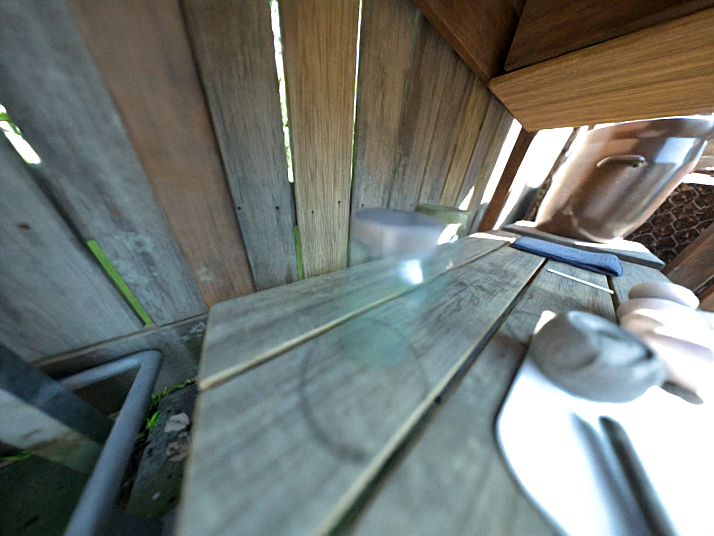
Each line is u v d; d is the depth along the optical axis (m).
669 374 0.160
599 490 0.095
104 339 0.226
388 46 0.281
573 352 0.133
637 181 0.552
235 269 0.203
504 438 0.112
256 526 0.078
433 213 0.187
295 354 0.155
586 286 0.339
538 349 0.158
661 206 0.815
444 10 0.248
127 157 0.177
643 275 0.433
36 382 0.162
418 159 0.436
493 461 0.105
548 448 0.110
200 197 0.158
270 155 0.250
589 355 0.126
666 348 0.160
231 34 0.183
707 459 0.111
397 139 0.383
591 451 0.110
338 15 0.229
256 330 0.173
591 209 0.632
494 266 0.387
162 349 0.270
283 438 0.105
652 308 0.204
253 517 0.080
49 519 0.185
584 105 0.407
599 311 0.264
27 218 0.158
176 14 0.113
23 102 0.135
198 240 0.171
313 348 0.162
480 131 0.552
